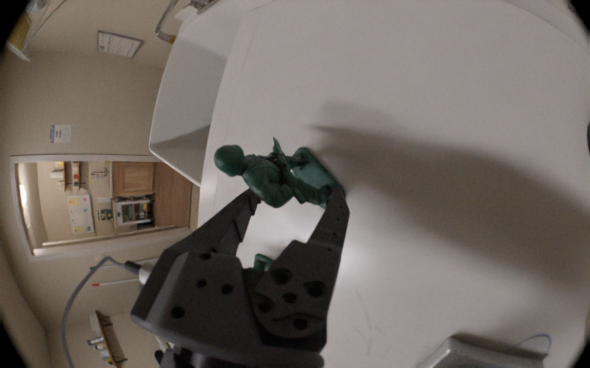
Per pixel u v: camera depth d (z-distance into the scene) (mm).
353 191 136
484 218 86
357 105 130
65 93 624
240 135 198
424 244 109
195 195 2046
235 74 233
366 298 131
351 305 138
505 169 77
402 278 117
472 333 80
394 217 120
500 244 78
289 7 158
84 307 952
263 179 94
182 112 712
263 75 179
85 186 2036
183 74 648
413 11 95
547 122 51
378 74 119
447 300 97
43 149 570
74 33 326
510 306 66
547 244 53
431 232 106
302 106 155
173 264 58
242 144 197
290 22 158
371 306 128
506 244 75
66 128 734
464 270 92
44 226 1267
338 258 57
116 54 795
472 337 80
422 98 105
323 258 57
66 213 1726
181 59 611
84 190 2028
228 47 648
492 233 82
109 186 2251
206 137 849
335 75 138
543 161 57
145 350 1149
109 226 2570
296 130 160
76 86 694
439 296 101
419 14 93
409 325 111
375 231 128
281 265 52
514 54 57
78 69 645
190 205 2127
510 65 62
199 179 406
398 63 110
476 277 86
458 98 91
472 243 90
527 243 65
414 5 93
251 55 189
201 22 458
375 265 128
